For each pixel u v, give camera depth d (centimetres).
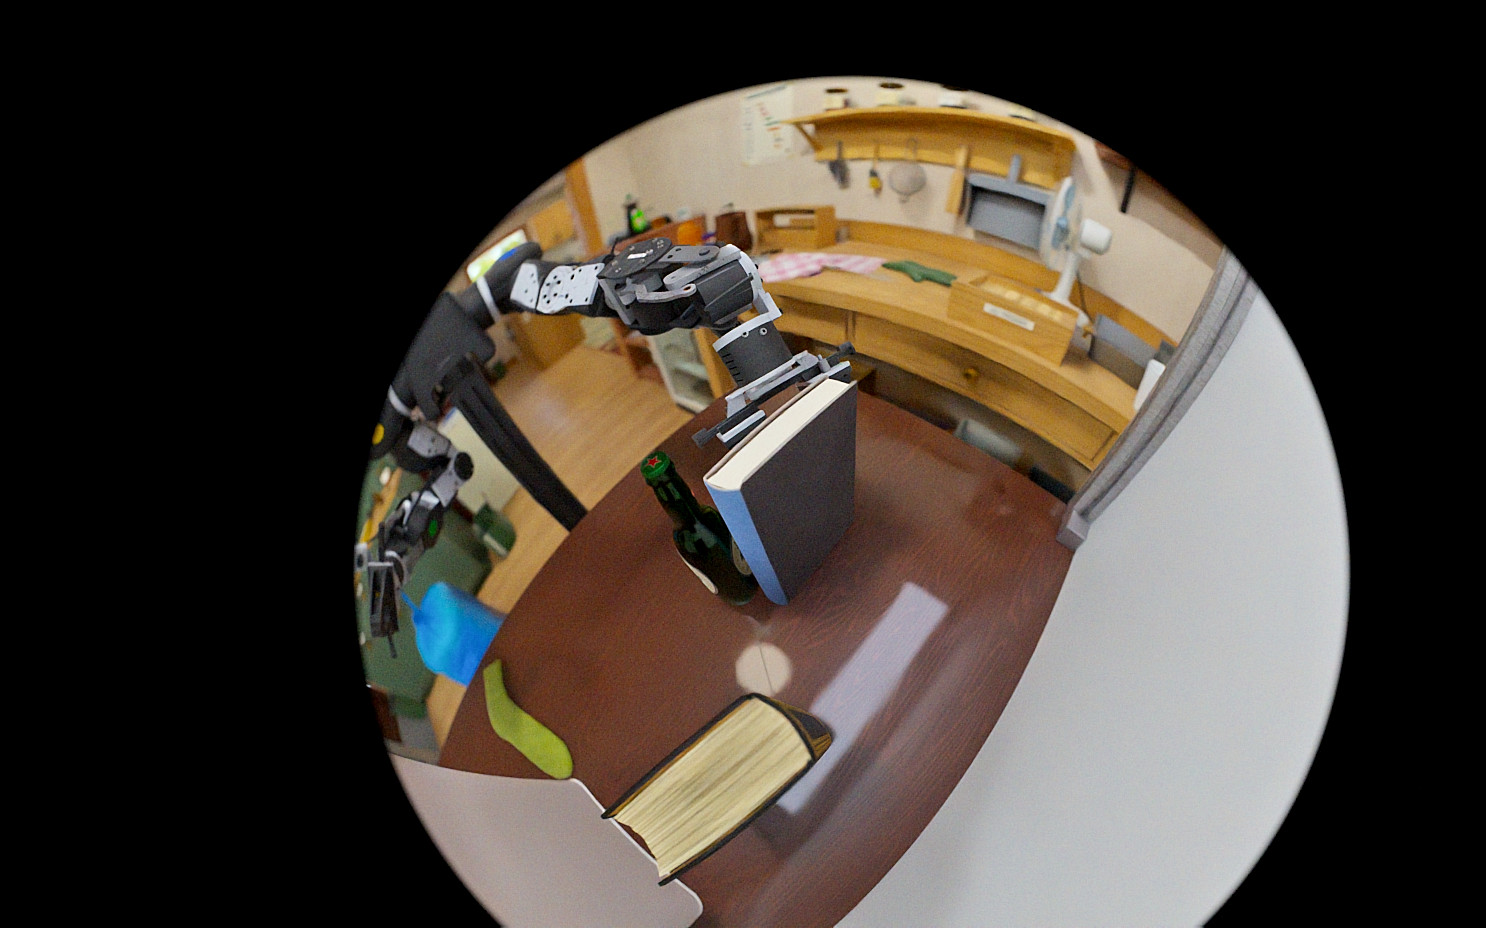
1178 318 44.8
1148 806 8.7
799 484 27.7
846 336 67.6
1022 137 24.9
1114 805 10.9
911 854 27.2
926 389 131.1
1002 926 10.0
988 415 122.6
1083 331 44.7
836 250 74.6
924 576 42.4
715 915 23.8
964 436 119.7
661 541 44.2
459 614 68.3
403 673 62.0
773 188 73.3
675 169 65.7
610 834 24.9
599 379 197.4
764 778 15.9
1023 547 44.5
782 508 27.5
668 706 35.0
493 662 34.6
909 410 125.0
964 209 58.5
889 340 62.3
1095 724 17.5
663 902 20.0
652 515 46.1
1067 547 44.7
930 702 36.0
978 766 30.7
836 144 48.0
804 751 16.7
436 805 6.3
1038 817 16.0
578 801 25.6
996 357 49.4
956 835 23.3
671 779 15.5
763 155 57.5
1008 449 111.5
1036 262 60.4
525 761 29.0
